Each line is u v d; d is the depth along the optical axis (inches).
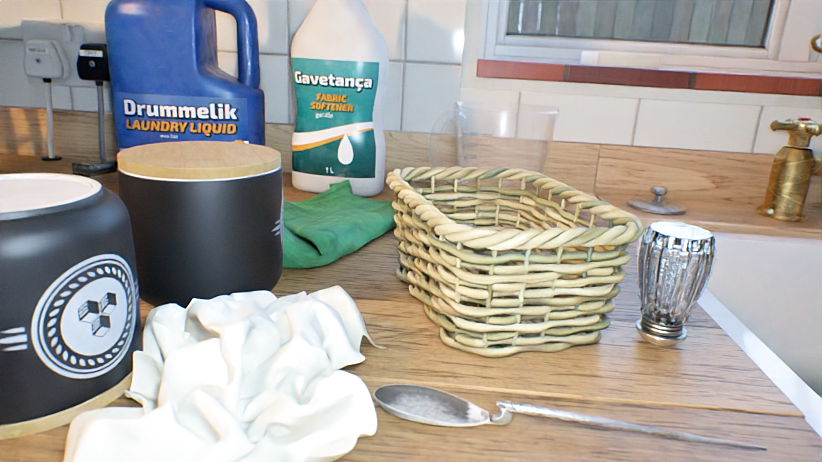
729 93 29.25
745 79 28.86
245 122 25.75
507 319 13.05
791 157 26.58
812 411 12.66
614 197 29.84
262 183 14.16
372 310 15.44
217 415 9.13
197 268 13.73
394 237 21.54
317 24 25.19
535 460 10.04
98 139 31.64
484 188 19.00
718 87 29.06
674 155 29.58
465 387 12.20
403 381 12.27
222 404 9.78
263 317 11.21
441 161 30.57
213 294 14.05
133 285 11.33
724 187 29.85
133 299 11.33
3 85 31.63
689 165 29.67
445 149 30.37
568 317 13.45
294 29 29.64
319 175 26.74
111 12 24.07
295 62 25.78
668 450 10.49
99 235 10.15
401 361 12.99
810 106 29.14
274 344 11.22
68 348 9.97
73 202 10.05
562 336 13.64
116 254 10.60
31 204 9.98
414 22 29.11
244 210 13.88
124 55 24.38
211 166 13.36
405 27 29.21
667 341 13.92
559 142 29.85
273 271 15.22
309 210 23.94
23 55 31.08
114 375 10.90
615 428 10.50
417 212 14.14
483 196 18.90
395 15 29.08
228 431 8.91
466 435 10.60
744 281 25.56
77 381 10.23
